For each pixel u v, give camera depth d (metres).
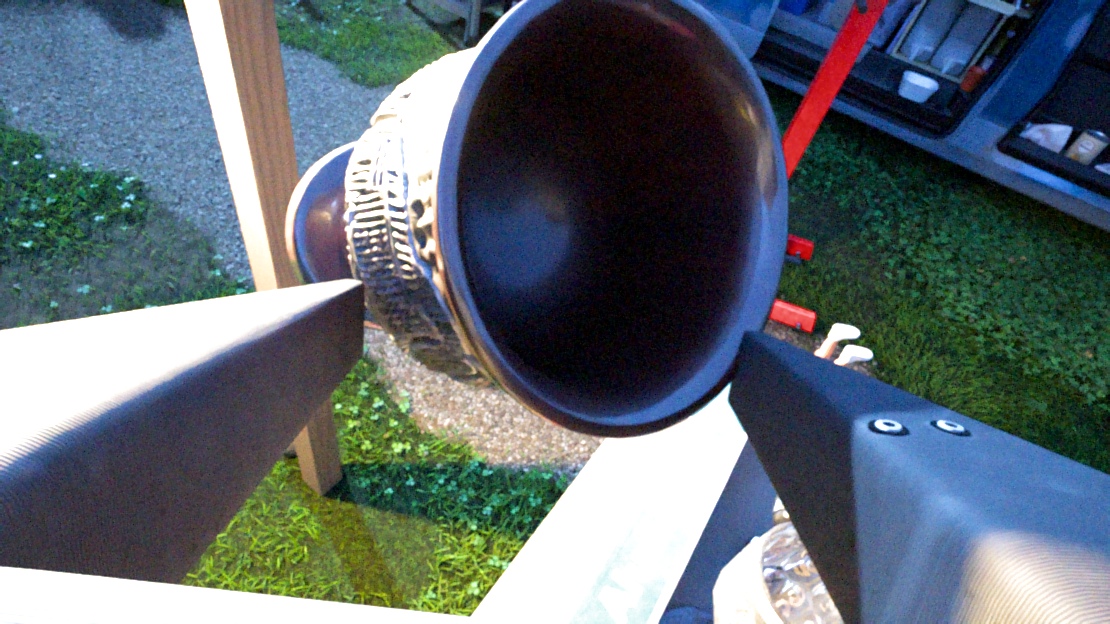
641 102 0.129
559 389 0.099
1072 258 2.596
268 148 0.688
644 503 0.414
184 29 2.565
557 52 0.114
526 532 1.314
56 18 2.419
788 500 0.088
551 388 0.097
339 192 0.202
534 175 0.163
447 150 0.080
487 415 1.514
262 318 0.082
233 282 1.641
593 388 0.112
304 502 1.270
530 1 0.084
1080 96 2.513
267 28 0.609
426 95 0.108
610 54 0.114
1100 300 2.443
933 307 2.241
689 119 0.124
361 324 0.116
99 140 1.951
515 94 0.144
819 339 1.980
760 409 0.103
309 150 2.142
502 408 1.537
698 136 0.125
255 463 0.078
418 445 1.417
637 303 0.149
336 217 0.202
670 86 0.118
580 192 0.165
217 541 1.183
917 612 0.058
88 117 2.022
